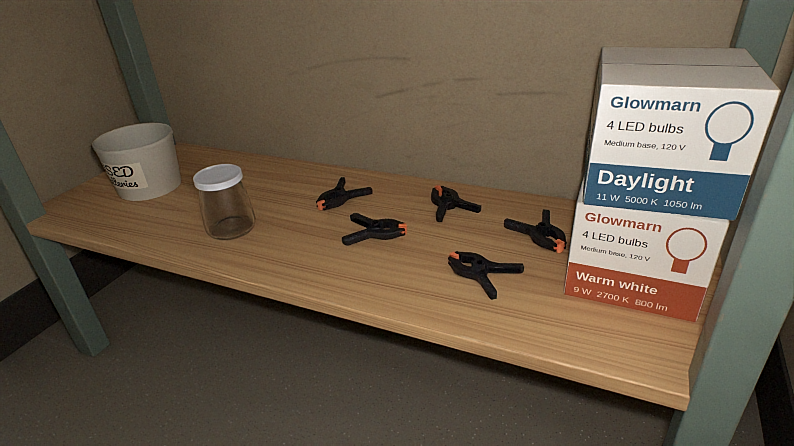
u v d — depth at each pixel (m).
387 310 0.563
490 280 0.596
